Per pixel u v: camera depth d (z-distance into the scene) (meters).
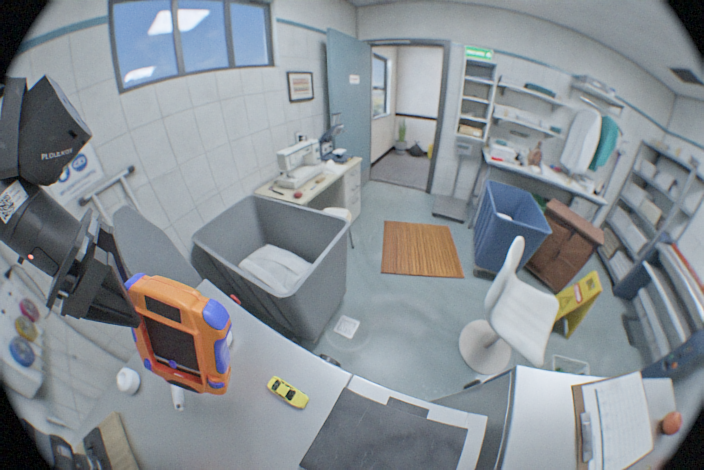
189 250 1.070
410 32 1.684
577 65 0.968
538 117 1.611
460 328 1.328
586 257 1.067
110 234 0.120
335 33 1.360
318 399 0.255
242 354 0.305
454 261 1.847
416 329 1.357
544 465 0.105
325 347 1.266
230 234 1.299
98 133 0.388
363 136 2.609
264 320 1.408
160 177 0.783
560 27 0.813
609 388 0.145
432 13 1.424
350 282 1.717
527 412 0.191
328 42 1.370
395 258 1.904
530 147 1.867
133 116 0.526
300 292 0.808
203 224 1.138
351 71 1.830
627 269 1.106
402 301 1.555
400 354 1.216
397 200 2.788
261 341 0.330
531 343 0.706
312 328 1.054
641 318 0.778
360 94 2.174
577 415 0.144
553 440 0.133
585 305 0.916
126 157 0.567
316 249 1.384
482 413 0.282
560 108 1.299
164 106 0.659
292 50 1.266
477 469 0.173
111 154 0.487
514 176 2.183
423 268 1.810
